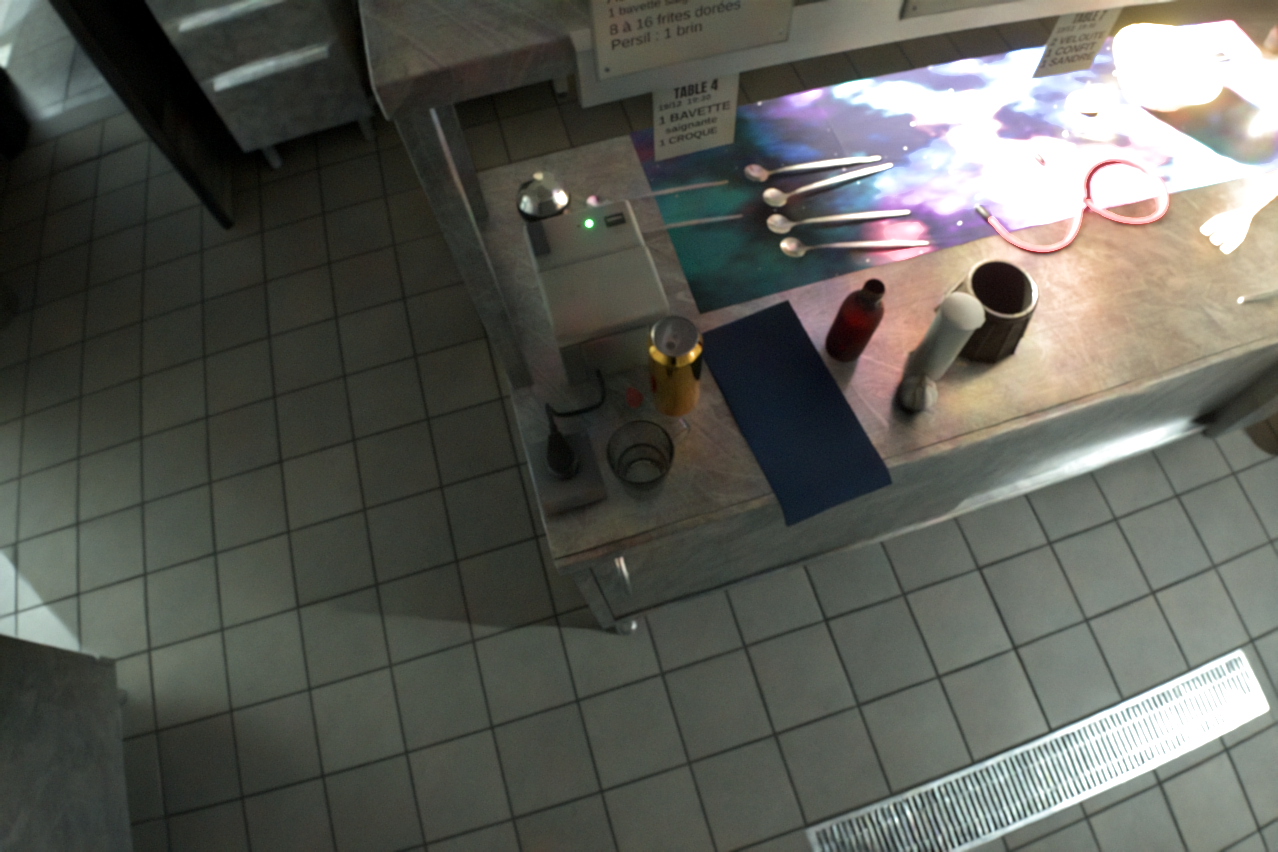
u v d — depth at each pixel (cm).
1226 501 182.3
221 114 202.6
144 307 212.2
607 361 93.6
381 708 166.8
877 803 157.3
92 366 204.5
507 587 177.5
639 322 87.5
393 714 166.3
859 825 156.8
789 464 91.9
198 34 175.7
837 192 109.0
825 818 156.5
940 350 89.3
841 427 93.8
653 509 90.3
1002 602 173.8
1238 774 156.0
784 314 100.5
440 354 203.2
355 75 207.8
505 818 157.4
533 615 174.7
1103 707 163.6
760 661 169.7
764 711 165.4
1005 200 108.2
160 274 216.9
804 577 177.2
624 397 96.4
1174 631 169.7
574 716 165.7
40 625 174.4
